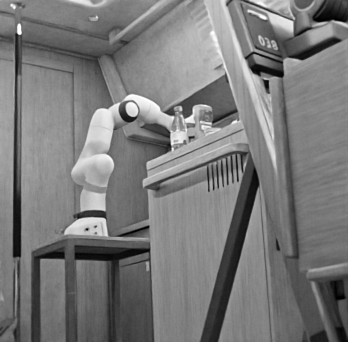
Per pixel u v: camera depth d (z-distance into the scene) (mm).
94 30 4068
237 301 2248
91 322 4006
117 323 3402
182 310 2474
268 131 1690
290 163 1324
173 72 4017
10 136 3983
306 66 1316
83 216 3221
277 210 1629
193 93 3935
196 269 2434
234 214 1743
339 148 1231
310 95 1300
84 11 3845
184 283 2480
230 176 2338
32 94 4120
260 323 2153
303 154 1299
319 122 1275
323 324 1497
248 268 2222
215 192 2393
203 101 4037
